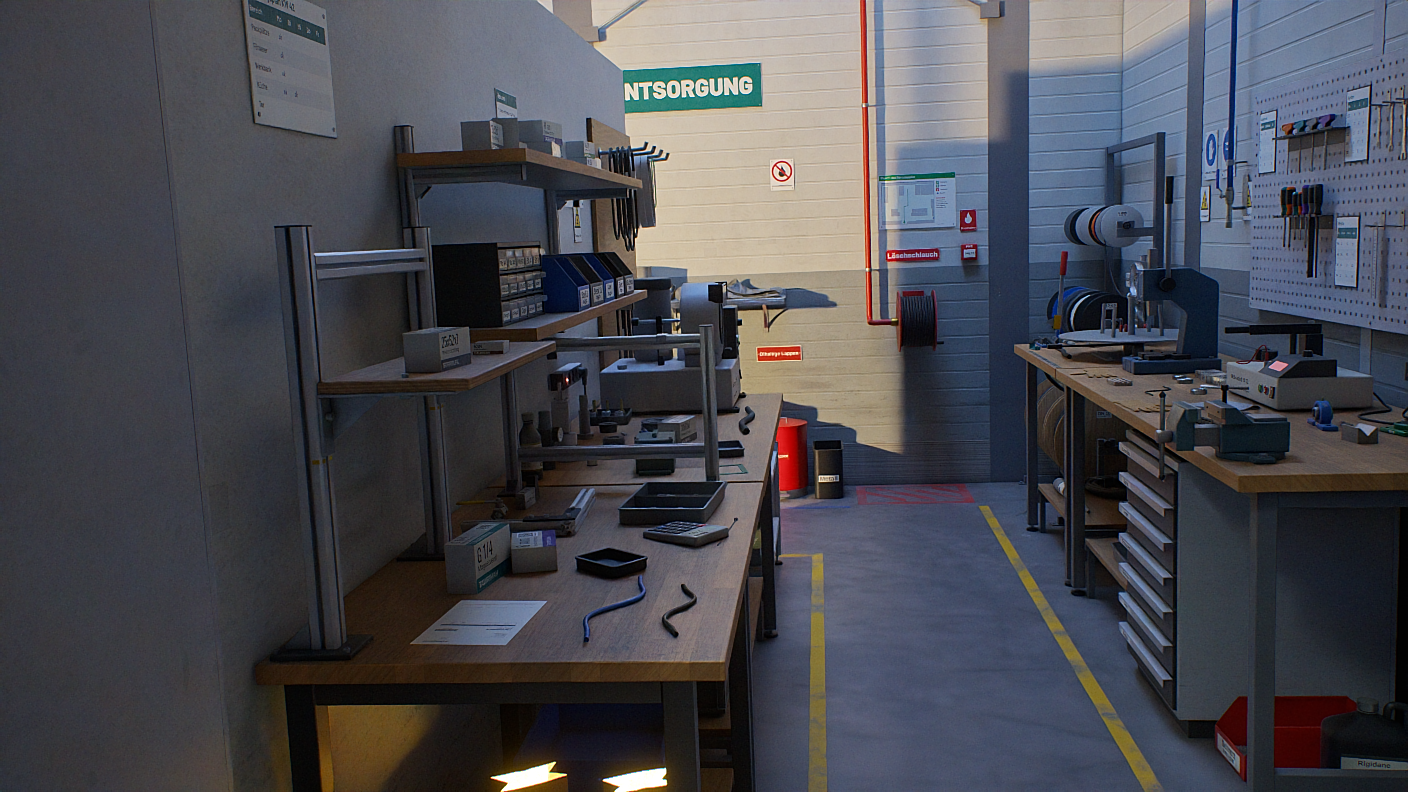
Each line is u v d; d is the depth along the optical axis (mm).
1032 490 5730
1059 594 4779
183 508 1304
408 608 1950
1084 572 4736
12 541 1035
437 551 2271
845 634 4407
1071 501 4735
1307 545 3317
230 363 1679
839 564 5326
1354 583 3319
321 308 1987
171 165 1301
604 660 1670
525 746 2429
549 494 2776
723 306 4214
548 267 2735
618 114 5037
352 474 2096
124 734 1189
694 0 6665
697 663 1653
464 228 2798
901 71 6612
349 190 2121
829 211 6753
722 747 3023
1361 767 2914
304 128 1936
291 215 1886
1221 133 4953
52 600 1085
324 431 1707
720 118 6740
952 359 6801
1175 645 3419
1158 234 5614
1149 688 3801
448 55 2718
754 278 6845
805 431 6695
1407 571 3491
